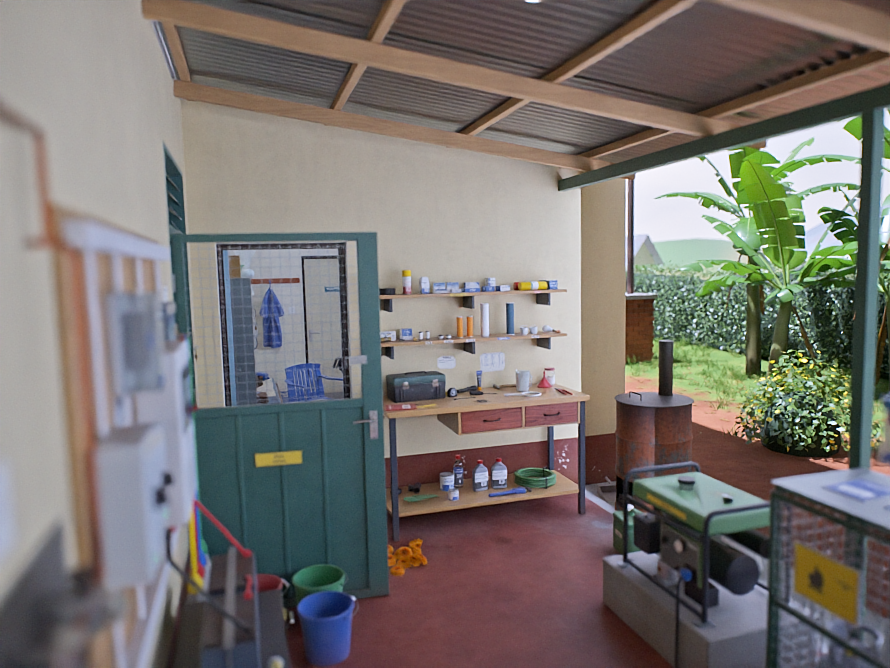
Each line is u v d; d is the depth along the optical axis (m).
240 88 4.152
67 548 1.229
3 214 0.989
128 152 2.160
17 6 1.107
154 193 2.767
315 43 2.878
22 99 1.107
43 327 1.155
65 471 1.242
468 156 4.942
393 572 3.952
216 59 3.616
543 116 4.039
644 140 4.086
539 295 5.144
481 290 5.067
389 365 4.905
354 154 4.692
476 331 5.085
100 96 1.755
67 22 1.441
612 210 5.339
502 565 4.044
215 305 4.506
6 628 0.883
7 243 1.000
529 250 5.156
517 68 3.252
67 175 1.372
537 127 4.285
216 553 3.477
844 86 3.012
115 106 1.968
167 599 2.509
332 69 3.578
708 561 3.025
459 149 4.916
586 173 4.745
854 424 2.742
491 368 5.148
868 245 2.639
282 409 3.470
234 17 2.773
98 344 1.379
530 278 5.179
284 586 3.575
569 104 3.257
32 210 1.128
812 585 2.369
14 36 1.083
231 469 3.454
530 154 4.580
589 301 5.351
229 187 4.465
